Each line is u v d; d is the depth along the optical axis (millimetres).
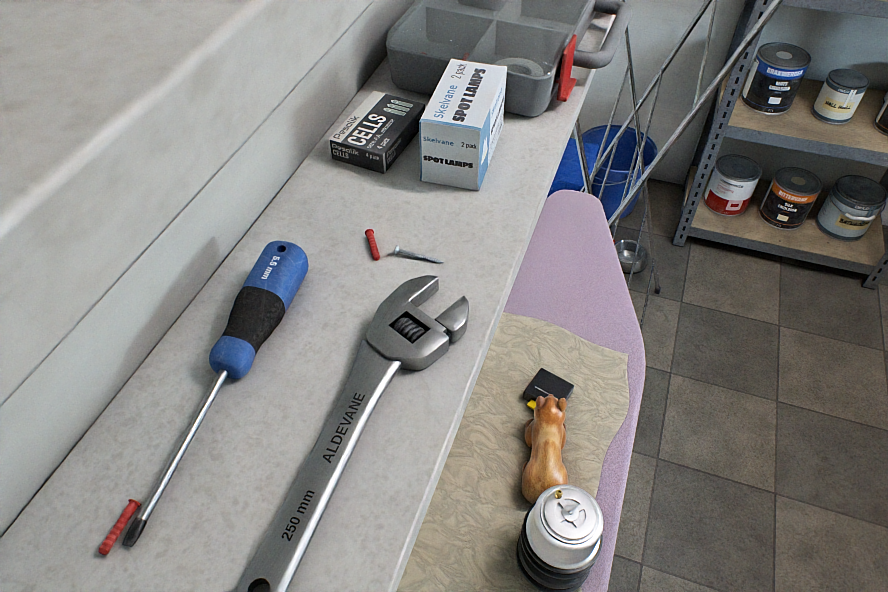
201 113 114
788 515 1801
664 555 1728
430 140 577
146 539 394
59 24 116
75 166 92
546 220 1252
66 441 428
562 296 1127
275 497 411
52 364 400
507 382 1011
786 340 2190
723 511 1807
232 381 466
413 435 439
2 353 88
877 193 2270
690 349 2163
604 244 1210
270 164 579
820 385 2075
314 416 448
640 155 1523
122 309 446
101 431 440
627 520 1788
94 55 109
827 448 1933
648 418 1993
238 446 433
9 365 90
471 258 547
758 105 2125
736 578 1692
